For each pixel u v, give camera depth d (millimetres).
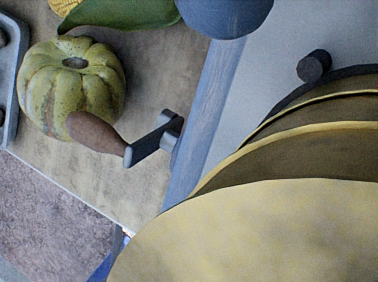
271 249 94
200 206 100
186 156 272
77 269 1865
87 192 461
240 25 72
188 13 74
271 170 104
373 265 83
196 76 351
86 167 449
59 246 1873
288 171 100
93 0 303
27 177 1819
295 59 207
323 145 110
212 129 257
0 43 434
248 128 232
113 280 126
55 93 312
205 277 106
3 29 443
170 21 301
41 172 489
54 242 1882
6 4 431
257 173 107
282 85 215
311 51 202
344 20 189
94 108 325
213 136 246
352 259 85
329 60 194
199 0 69
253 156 126
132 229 445
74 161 455
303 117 147
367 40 187
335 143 109
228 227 98
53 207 1797
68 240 1823
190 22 76
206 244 102
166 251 110
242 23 72
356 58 192
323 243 87
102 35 383
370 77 179
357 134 113
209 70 246
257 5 69
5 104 481
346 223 83
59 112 316
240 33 75
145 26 311
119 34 374
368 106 137
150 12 293
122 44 376
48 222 1852
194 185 277
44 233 1897
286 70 211
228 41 234
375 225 80
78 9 317
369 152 100
